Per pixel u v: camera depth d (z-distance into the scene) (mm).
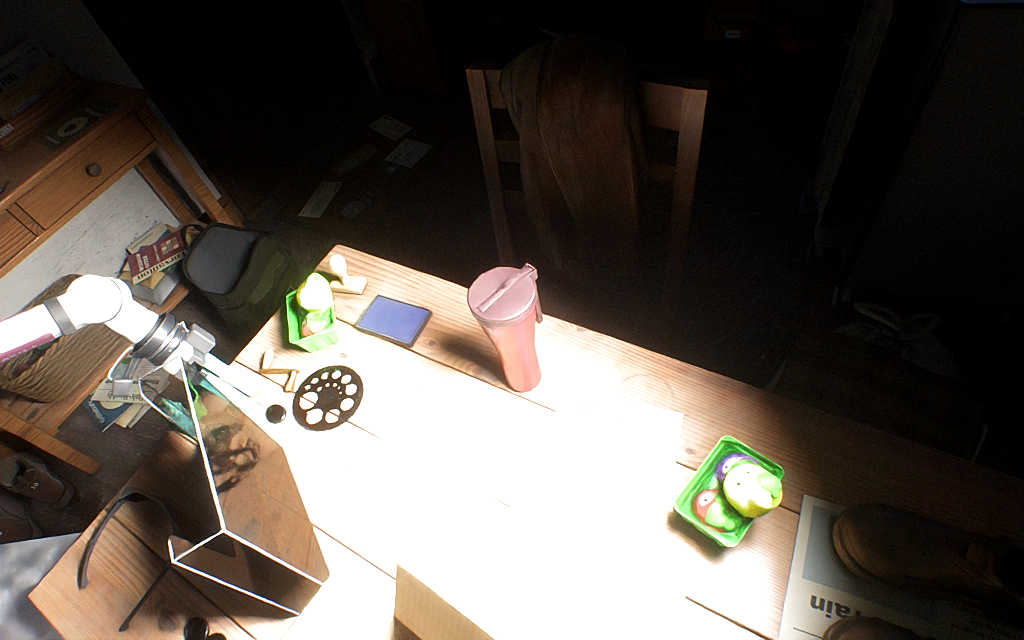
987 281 1386
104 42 1753
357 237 2226
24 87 1505
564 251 1107
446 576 682
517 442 767
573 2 2974
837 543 591
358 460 799
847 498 642
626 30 2750
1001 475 622
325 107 2648
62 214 1502
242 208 2417
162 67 1954
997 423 1354
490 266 2001
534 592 650
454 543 704
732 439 660
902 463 651
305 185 2507
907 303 1593
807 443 688
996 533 590
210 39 2087
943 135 1146
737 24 2367
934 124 1135
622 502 692
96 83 1674
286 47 2346
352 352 917
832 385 1077
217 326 2101
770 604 596
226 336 2062
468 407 814
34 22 1586
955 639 538
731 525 607
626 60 836
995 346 1467
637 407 761
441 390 840
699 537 651
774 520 645
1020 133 1090
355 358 908
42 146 1496
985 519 600
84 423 1953
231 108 2250
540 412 787
